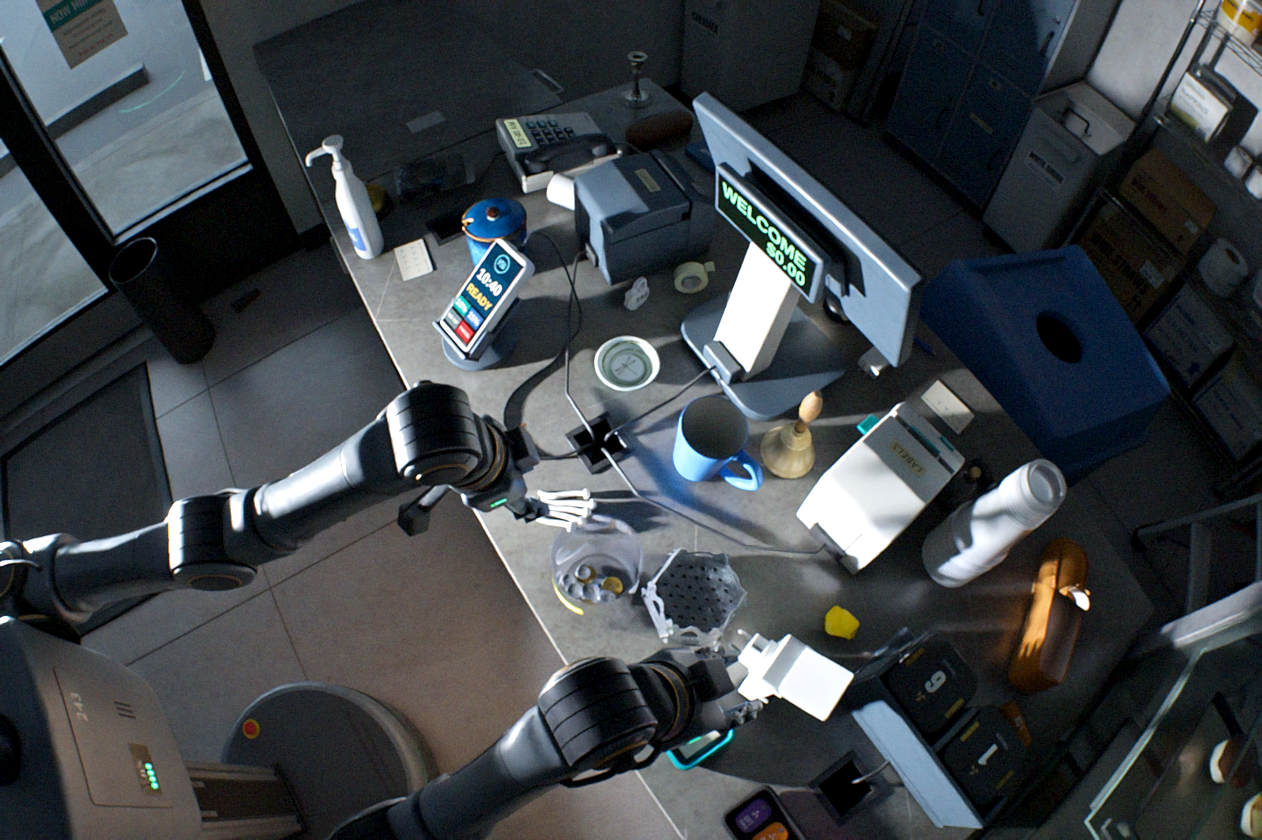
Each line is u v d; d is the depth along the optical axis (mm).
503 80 1416
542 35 2213
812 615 805
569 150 1165
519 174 1183
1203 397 1770
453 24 1585
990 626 782
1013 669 734
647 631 800
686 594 807
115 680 610
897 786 682
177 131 2930
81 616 584
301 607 1690
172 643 1609
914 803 668
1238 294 1602
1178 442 1923
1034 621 752
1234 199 1595
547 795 1452
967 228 2457
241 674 1580
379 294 1081
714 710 490
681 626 786
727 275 1095
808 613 807
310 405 2027
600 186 1012
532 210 1178
